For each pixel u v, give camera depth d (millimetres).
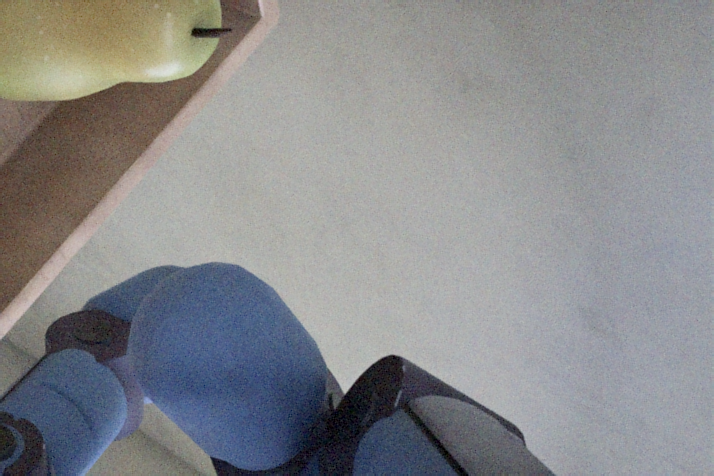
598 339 491
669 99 350
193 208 691
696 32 322
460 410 121
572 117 387
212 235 705
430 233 517
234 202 641
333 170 532
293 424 136
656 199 391
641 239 415
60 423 160
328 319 685
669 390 484
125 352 173
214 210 671
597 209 418
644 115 363
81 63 259
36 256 334
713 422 481
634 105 362
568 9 349
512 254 483
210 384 128
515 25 370
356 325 662
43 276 332
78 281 1022
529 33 369
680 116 352
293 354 133
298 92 498
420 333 611
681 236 398
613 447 562
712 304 417
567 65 369
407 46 418
